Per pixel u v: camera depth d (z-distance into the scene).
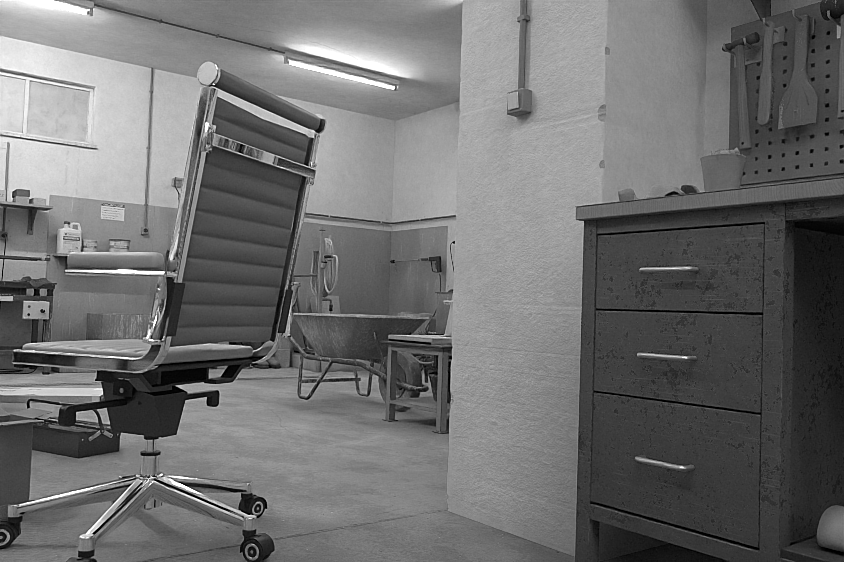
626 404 1.753
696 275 1.626
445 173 8.408
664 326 1.683
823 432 1.641
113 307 7.222
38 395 4.615
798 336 1.580
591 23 2.071
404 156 9.036
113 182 7.236
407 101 8.346
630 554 2.061
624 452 1.751
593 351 1.835
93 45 6.845
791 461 1.558
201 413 4.393
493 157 2.356
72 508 2.326
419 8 5.752
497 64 2.363
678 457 1.639
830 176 2.002
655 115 2.155
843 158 1.959
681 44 2.233
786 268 1.482
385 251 9.109
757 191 1.504
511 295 2.264
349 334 4.836
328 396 5.425
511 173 2.290
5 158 6.688
